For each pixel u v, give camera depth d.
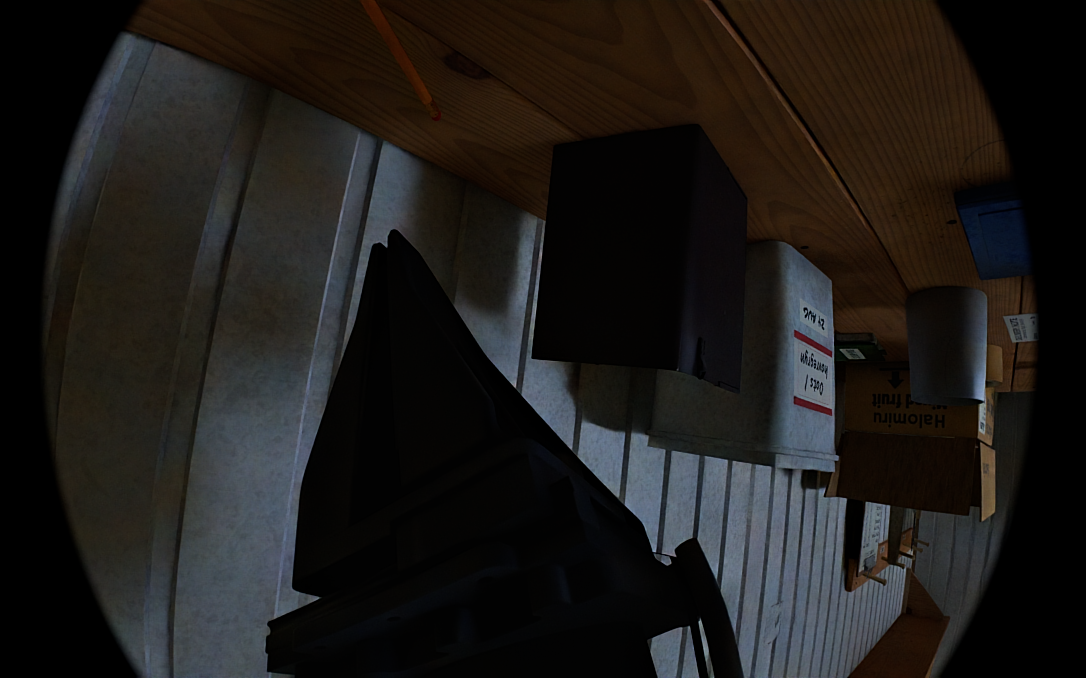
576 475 0.087
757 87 0.229
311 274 0.307
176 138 0.253
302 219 0.304
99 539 0.217
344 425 0.097
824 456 0.399
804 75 0.213
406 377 0.094
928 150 0.239
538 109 0.282
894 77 0.197
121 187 0.233
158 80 0.244
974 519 1.599
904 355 0.701
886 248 0.369
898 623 1.525
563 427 0.453
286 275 0.297
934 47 0.171
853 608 1.125
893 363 0.753
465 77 0.260
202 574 0.254
